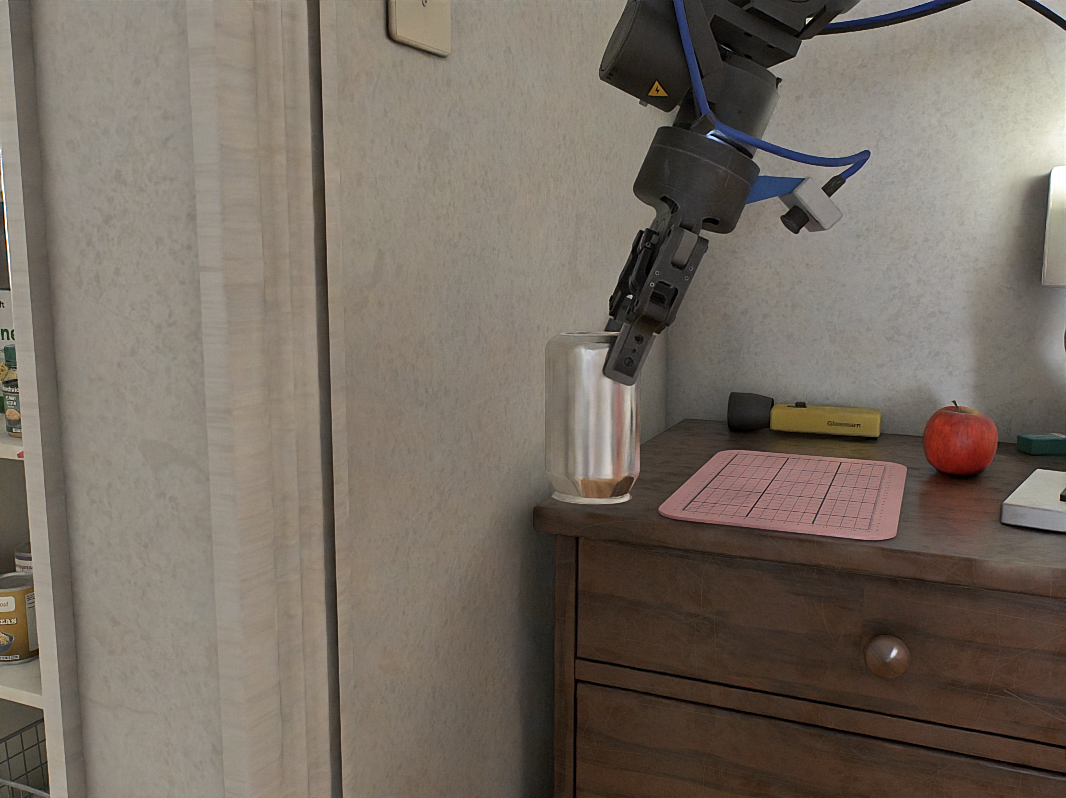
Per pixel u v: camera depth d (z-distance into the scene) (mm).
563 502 828
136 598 563
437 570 739
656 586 800
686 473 933
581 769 852
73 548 578
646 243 657
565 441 668
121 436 550
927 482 900
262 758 536
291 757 567
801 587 752
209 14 471
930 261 1109
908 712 733
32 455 562
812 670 758
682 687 805
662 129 662
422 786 740
